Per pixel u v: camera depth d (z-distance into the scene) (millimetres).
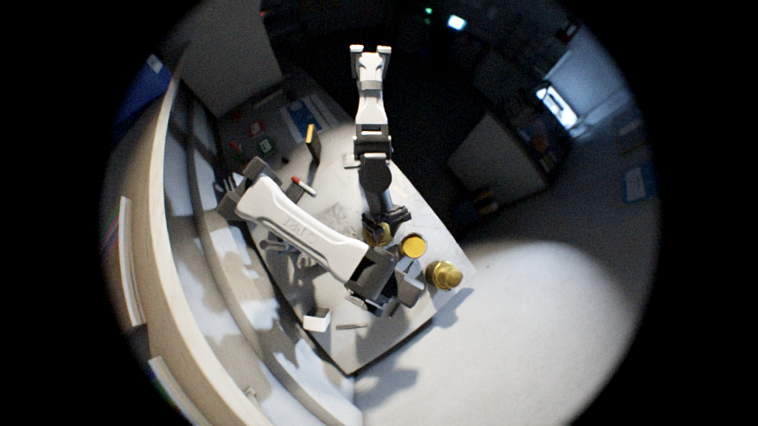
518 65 1500
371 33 2583
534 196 945
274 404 195
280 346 319
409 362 480
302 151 652
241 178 481
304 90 754
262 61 574
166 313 60
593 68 647
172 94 134
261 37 453
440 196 1634
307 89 757
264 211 177
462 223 1529
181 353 54
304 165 636
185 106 416
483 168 1260
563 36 629
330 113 717
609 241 231
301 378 286
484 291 585
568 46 733
